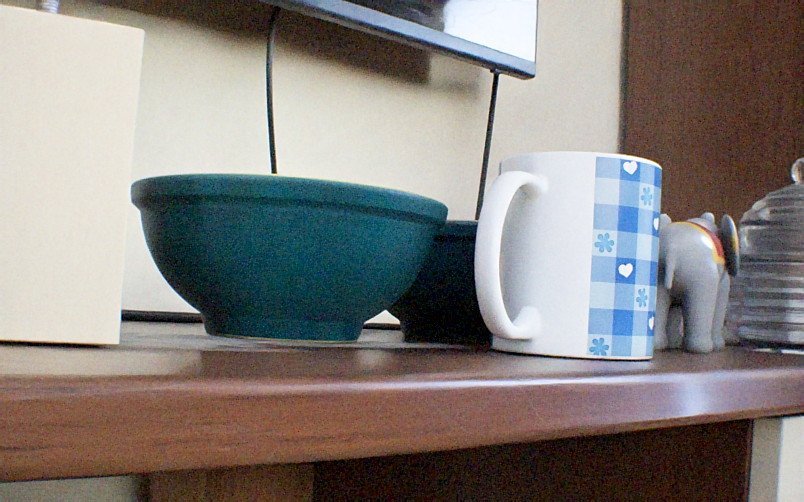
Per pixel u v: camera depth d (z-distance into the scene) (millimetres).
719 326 587
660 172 441
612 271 416
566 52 1077
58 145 294
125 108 306
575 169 419
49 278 291
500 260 444
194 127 753
